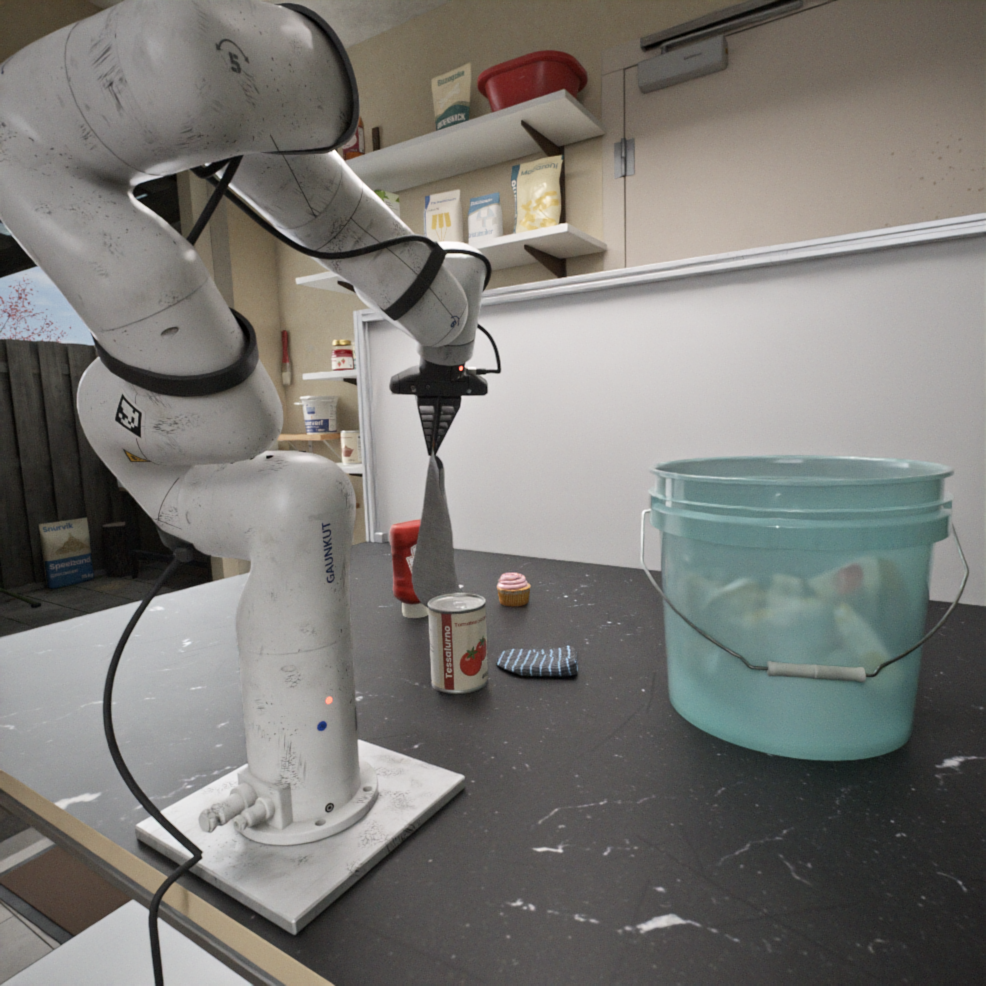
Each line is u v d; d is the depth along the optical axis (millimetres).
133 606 1253
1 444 4477
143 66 334
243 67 365
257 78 376
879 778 603
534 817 563
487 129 1657
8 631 3746
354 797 563
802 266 1172
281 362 2494
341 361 2074
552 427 1490
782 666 617
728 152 1565
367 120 2137
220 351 431
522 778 623
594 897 468
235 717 771
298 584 508
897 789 585
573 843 527
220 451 459
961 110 1322
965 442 1074
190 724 757
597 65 1708
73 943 1185
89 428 481
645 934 434
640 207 1694
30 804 639
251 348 445
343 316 2302
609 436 1416
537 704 778
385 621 1111
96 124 364
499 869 500
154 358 411
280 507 492
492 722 737
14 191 366
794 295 1185
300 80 411
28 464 4621
